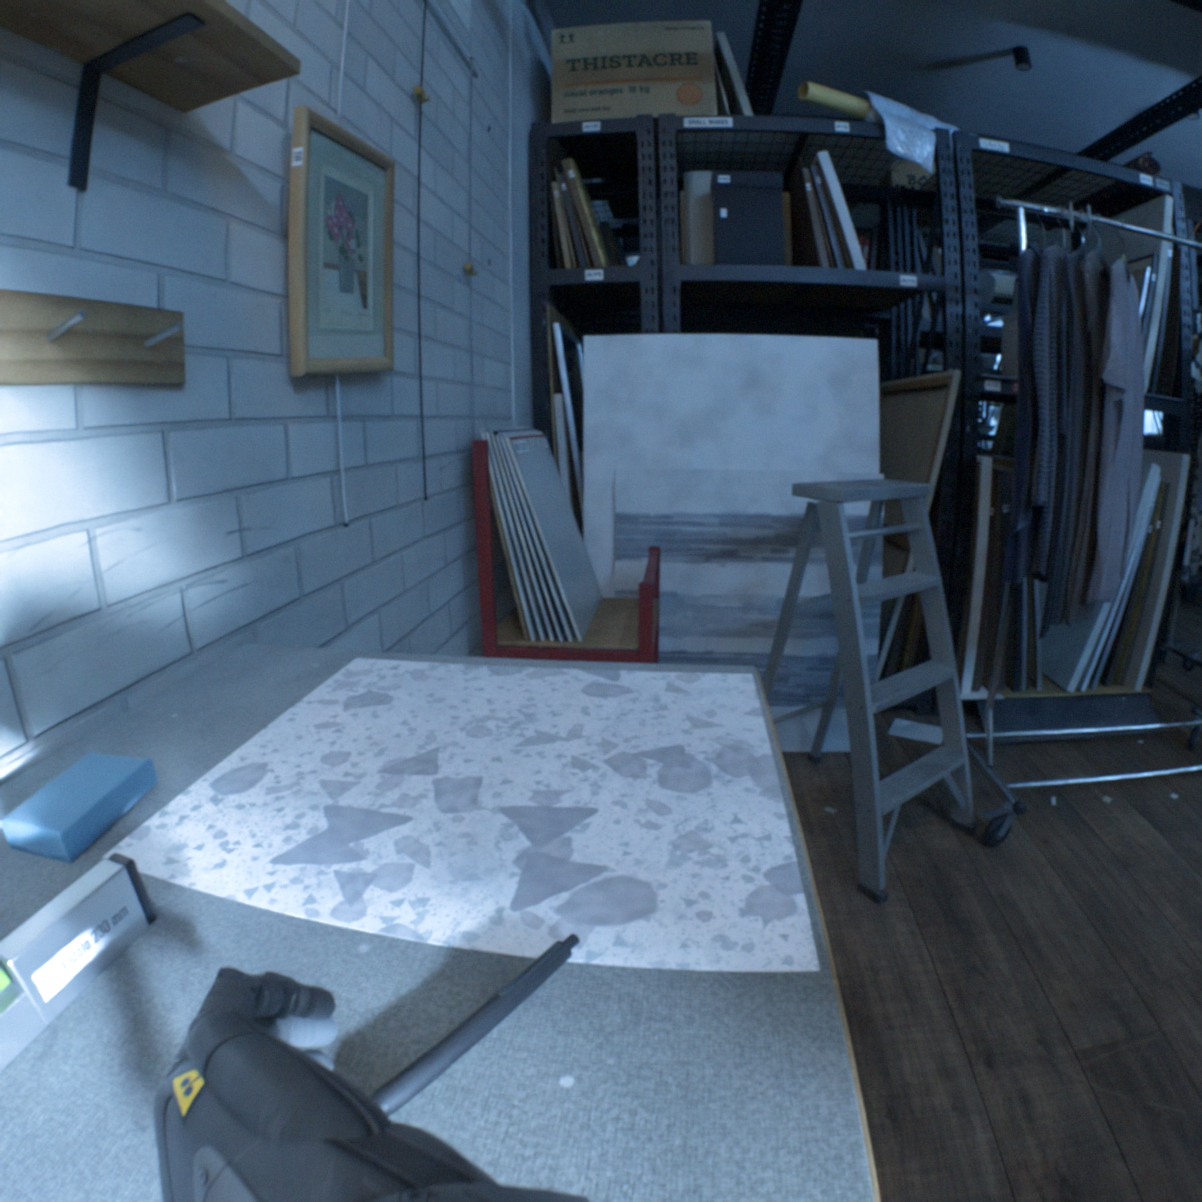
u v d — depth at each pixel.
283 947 0.271
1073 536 1.525
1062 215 1.323
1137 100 2.122
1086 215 1.304
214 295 0.651
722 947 0.279
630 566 2.153
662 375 2.094
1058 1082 0.783
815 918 0.294
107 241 0.475
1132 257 1.906
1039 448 1.333
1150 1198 0.493
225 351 0.685
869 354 1.987
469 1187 0.062
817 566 2.067
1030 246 1.305
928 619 1.625
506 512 1.554
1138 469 1.504
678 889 0.323
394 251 1.119
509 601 2.062
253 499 0.767
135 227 0.508
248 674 0.626
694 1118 0.190
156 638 0.598
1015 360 2.160
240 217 0.672
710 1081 0.206
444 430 1.449
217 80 0.483
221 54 0.438
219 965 0.253
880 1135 0.781
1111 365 1.278
